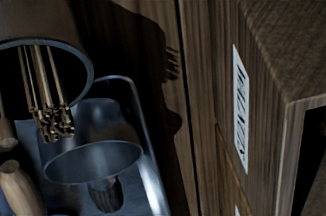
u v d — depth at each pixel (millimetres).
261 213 421
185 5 401
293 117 300
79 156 465
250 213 468
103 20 394
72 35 331
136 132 480
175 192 583
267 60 306
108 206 514
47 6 330
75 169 460
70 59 364
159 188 528
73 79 358
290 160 332
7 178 464
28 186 473
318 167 461
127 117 435
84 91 350
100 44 410
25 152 474
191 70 452
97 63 410
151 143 470
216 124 509
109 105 427
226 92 423
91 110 420
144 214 592
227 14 357
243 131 401
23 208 484
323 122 417
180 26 419
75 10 382
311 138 473
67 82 361
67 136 333
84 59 330
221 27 382
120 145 461
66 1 347
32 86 318
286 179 347
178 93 469
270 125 331
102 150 467
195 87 468
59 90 312
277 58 305
